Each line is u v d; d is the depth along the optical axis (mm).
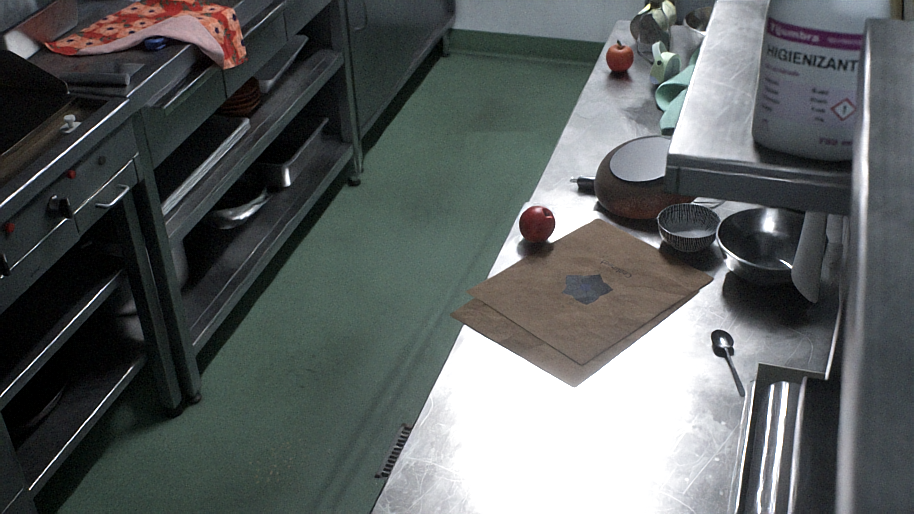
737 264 1699
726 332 1635
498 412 1521
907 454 443
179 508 2596
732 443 1459
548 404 1531
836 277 1755
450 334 3102
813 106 903
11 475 2168
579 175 2075
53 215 2162
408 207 3658
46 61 2517
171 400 2818
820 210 935
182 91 2533
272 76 3298
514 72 4478
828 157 924
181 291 3016
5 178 2142
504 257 1826
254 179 3359
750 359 1598
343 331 3127
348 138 3669
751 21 1173
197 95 2663
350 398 2895
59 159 2151
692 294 1727
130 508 2600
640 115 2264
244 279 3056
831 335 1637
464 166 3868
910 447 446
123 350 2743
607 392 1548
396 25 3921
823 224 1409
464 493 1400
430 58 4610
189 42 2575
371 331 3123
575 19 4430
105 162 2319
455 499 1392
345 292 3279
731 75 1068
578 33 4460
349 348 3064
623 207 1896
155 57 2519
